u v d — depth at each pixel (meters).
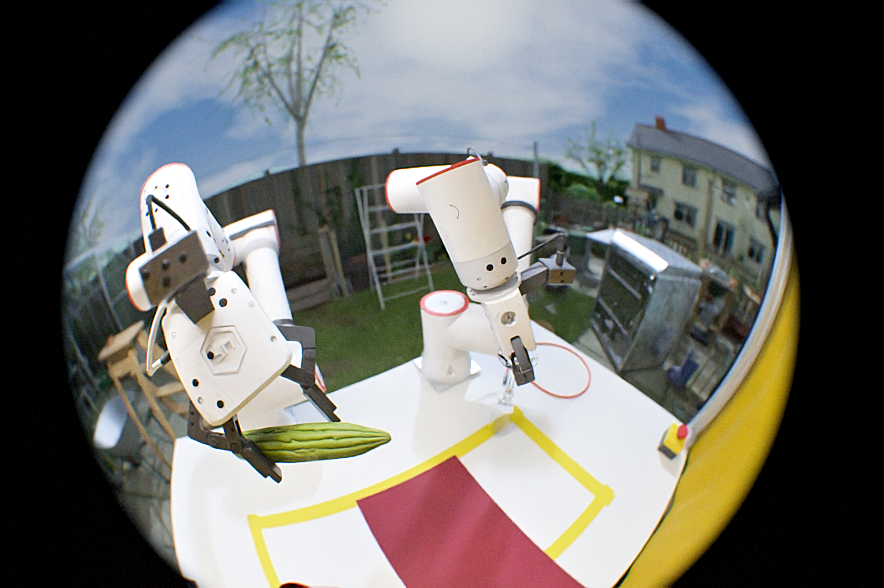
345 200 3.007
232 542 0.159
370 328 2.201
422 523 0.302
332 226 3.076
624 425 0.404
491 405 0.549
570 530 0.232
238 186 2.081
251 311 0.148
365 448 0.158
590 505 0.265
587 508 0.262
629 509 0.213
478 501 0.336
